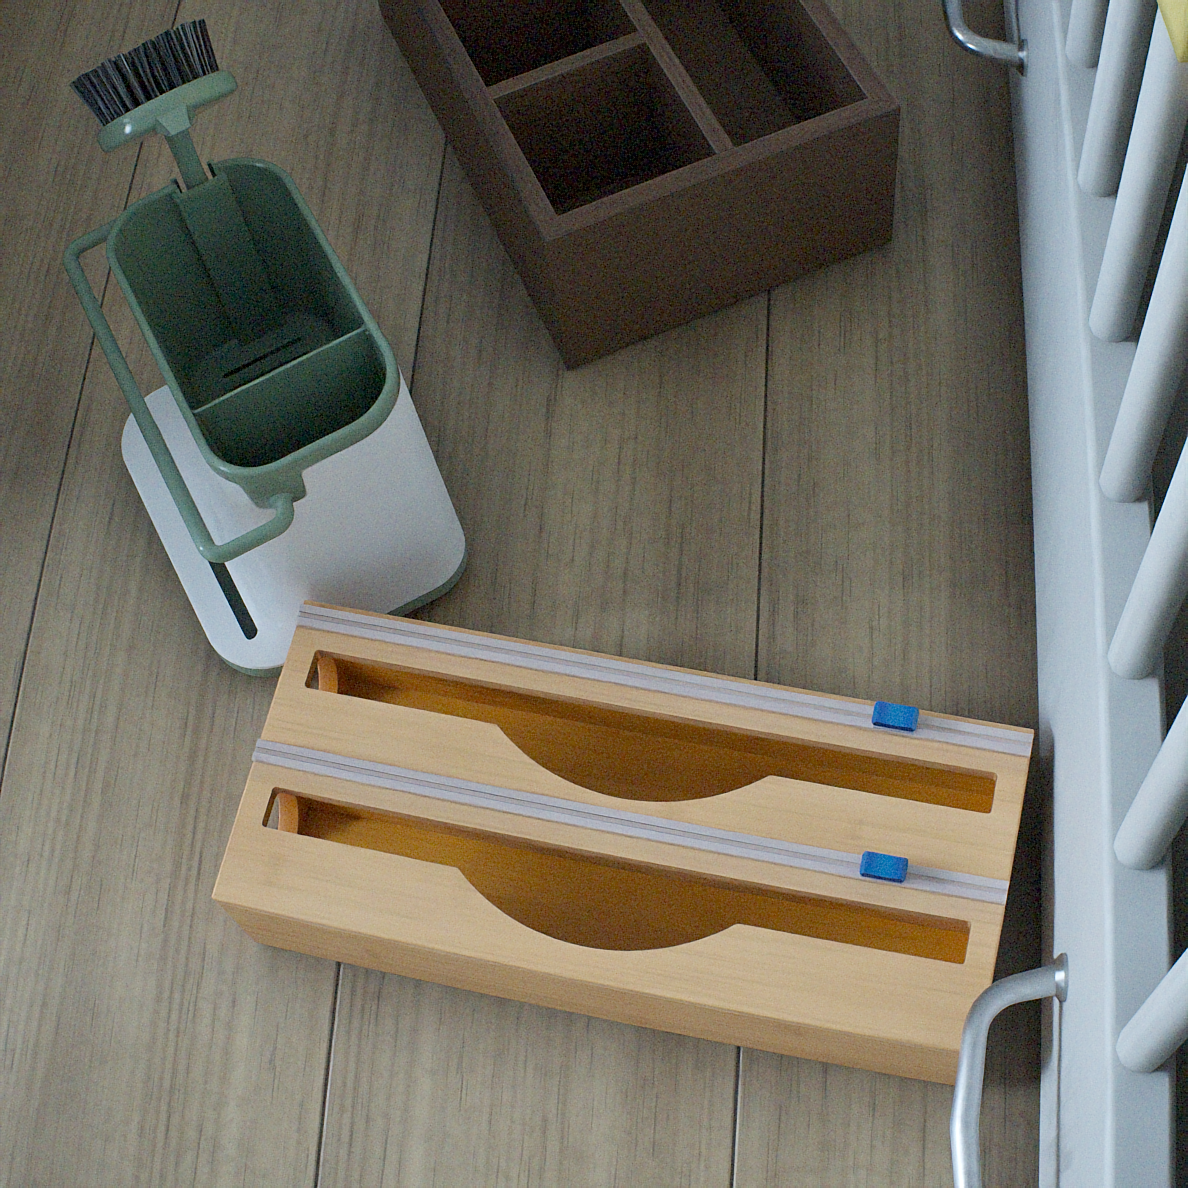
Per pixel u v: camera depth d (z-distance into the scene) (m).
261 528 0.828
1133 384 0.668
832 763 0.912
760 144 0.942
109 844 0.939
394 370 0.832
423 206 1.092
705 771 0.923
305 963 0.906
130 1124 0.877
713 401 1.020
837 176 0.978
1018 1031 0.864
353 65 1.145
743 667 0.954
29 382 1.064
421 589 0.957
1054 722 0.847
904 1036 0.790
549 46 1.092
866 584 0.968
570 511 0.999
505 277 1.066
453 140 1.084
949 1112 0.850
